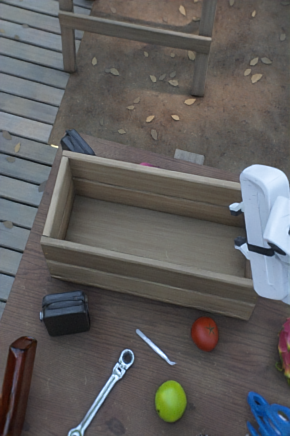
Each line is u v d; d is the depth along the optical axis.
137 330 1.195
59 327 1.148
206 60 2.352
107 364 1.165
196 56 2.350
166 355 1.172
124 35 2.348
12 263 2.119
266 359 1.169
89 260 1.111
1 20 2.693
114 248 1.250
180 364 1.164
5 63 2.574
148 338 1.189
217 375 1.154
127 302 1.226
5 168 2.314
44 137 2.386
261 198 0.855
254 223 0.883
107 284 1.195
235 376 1.153
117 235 1.265
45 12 2.721
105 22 2.318
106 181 1.231
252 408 1.077
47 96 2.488
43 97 2.486
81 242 1.258
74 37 2.449
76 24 2.366
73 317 1.113
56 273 1.205
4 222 2.194
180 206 1.250
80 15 2.332
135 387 1.143
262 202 0.856
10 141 2.377
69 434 1.098
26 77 2.538
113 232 1.269
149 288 1.162
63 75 2.543
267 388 1.143
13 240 2.162
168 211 1.280
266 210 0.836
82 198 1.311
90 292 1.237
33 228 1.311
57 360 1.169
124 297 1.231
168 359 1.156
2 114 2.442
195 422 1.113
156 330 1.197
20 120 2.427
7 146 2.365
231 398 1.134
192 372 1.156
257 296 1.075
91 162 1.182
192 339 1.188
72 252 1.097
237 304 1.127
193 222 1.279
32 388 1.145
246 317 1.177
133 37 2.345
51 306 1.102
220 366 1.162
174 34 2.283
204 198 1.201
